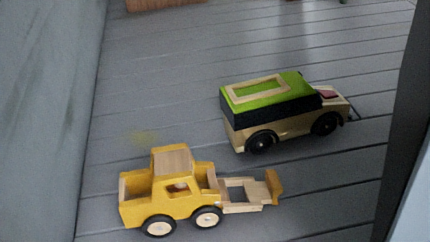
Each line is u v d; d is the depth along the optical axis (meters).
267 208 0.633
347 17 1.210
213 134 0.793
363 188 0.652
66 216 0.608
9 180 0.437
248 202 0.616
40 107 0.575
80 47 0.881
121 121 0.851
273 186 0.616
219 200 0.581
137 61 1.066
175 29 1.220
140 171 0.609
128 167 0.733
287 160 0.720
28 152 0.502
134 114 0.868
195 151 0.756
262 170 0.703
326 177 0.678
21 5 0.555
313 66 0.981
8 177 0.436
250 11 1.293
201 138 0.786
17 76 0.494
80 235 0.617
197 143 0.775
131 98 0.921
